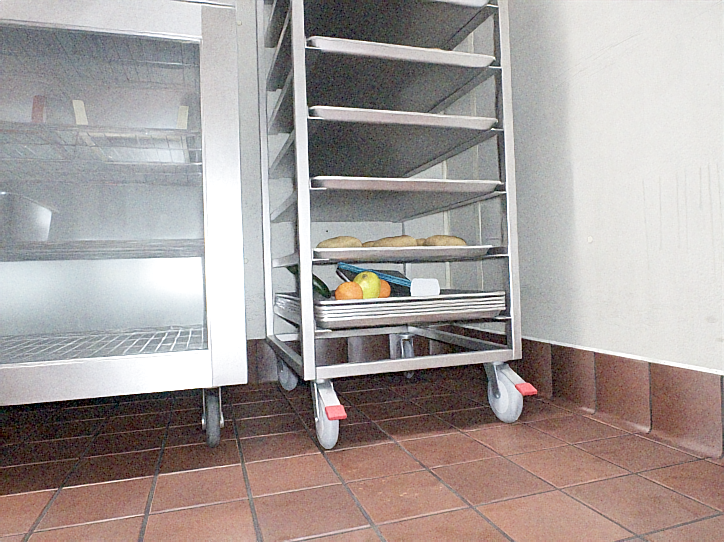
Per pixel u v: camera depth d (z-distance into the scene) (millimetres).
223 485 867
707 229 926
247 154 1693
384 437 1094
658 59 1013
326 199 1197
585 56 1207
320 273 1762
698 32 928
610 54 1133
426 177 1894
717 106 899
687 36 950
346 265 1404
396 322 1095
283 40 1306
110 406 1441
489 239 1643
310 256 1026
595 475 851
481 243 1691
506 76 1177
